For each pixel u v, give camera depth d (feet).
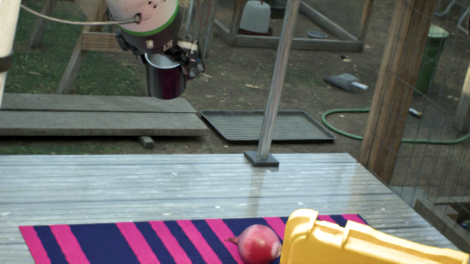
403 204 7.053
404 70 9.693
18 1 3.452
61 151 14.196
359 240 4.422
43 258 5.516
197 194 6.628
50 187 6.353
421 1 9.435
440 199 10.223
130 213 6.213
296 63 19.940
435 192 15.157
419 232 6.676
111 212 6.182
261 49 20.477
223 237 6.107
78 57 15.867
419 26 9.545
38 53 17.886
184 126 15.188
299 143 16.048
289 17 6.878
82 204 6.214
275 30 20.510
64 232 5.825
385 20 24.540
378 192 7.172
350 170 7.459
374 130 9.966
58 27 19.466
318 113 17.510
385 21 24.447
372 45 22.221
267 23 21.260
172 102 16.048
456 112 17.952
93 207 6.202
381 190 7.214
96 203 6.259
